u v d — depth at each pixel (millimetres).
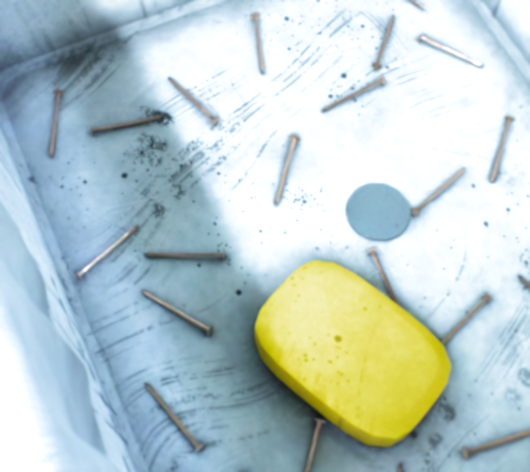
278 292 597
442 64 732
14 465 270
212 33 743
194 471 583
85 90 716
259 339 584
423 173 685
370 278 646
